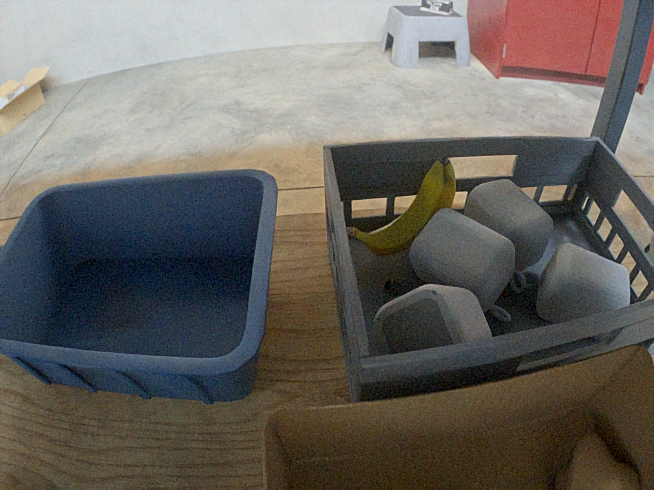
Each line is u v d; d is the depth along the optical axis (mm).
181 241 586
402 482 374
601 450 319
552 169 576
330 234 567
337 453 390
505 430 407
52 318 514
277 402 449
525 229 493
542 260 573
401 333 385
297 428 330
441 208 516
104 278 571
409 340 380
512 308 516
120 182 531
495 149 542
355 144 519
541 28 1423
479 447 396
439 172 492
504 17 1419
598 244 572
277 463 321
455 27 1572
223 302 543
